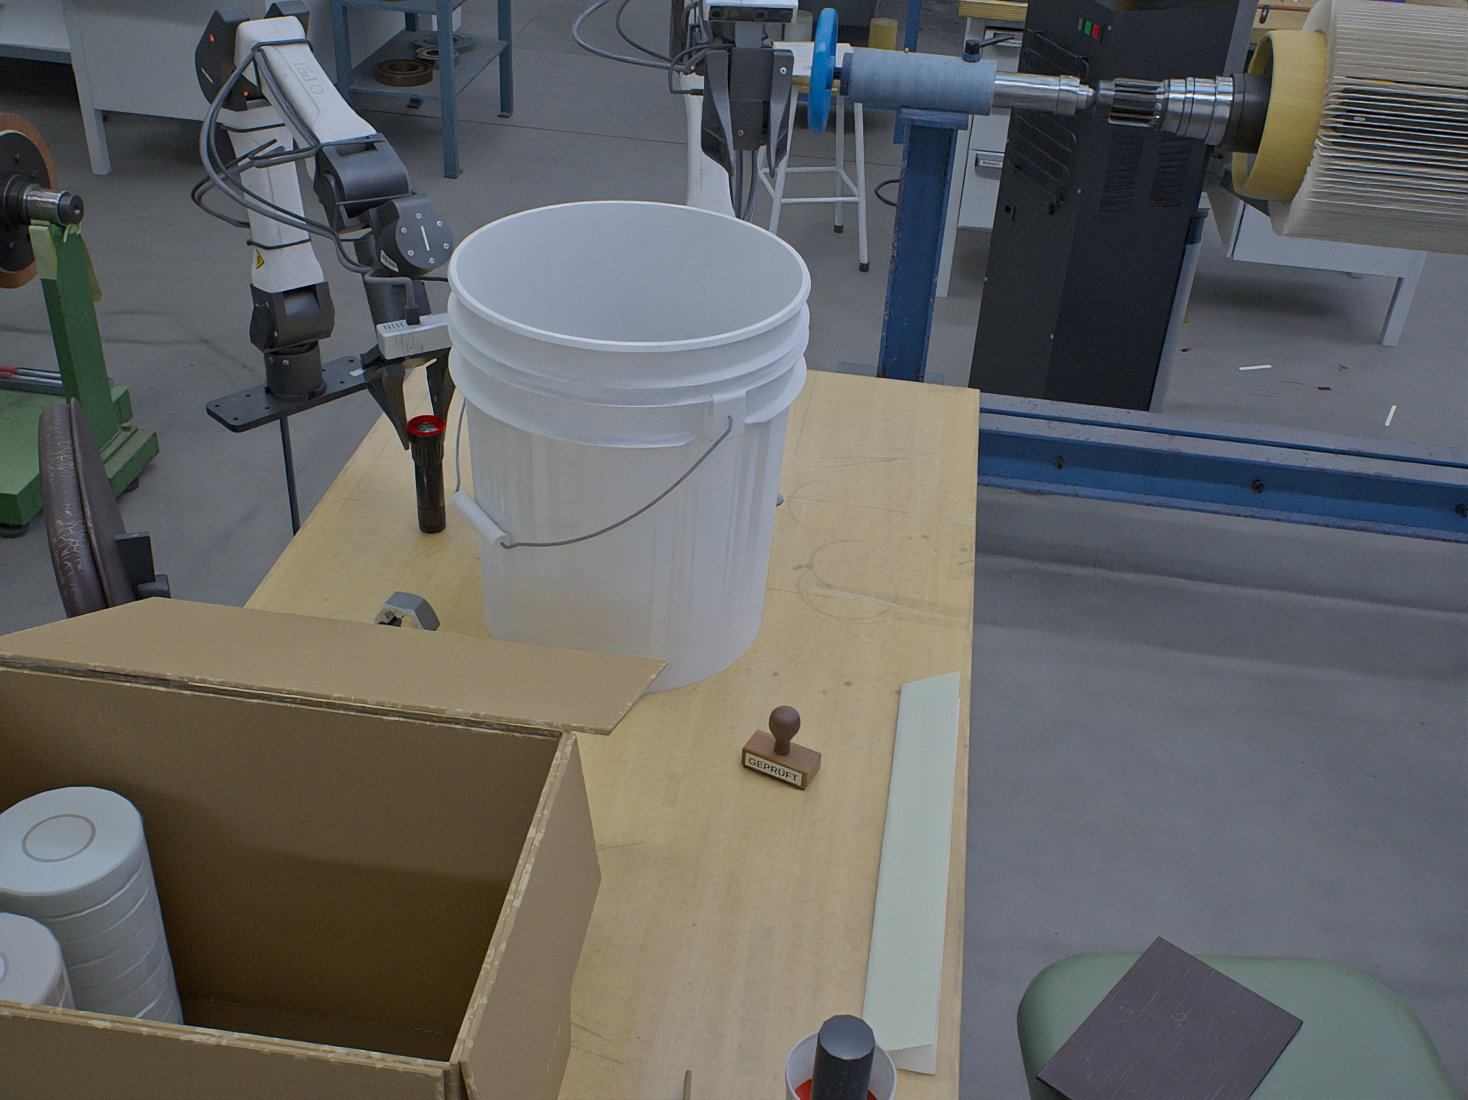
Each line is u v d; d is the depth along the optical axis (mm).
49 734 962
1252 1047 1509
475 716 913
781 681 1422
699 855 1231
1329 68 2473
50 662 934
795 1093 1009
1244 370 3977
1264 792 2619
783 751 1301
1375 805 2607
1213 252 4639
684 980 1124
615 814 1264
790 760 1298
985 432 2970
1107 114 2633
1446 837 2552
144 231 4316
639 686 1046
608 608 1337
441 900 999
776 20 1516
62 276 2928
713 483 1289
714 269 1443
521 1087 800
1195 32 2897
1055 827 2517
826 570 1579
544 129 5230
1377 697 2857
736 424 1249
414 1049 1056
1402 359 4085
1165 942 1617
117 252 4188
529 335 1197
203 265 4151
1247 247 4036
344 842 982
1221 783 2631
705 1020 1095
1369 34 2442
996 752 2665
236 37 1546
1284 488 2943
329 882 1003
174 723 944
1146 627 3001
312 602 1483
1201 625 3017
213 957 1058
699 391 1228
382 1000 1061
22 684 942
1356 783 2652
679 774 1309
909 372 2970
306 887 1009
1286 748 2719
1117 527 3302
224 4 4313
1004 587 3088
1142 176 3032
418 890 997
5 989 827
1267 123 2503
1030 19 3091
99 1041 728
